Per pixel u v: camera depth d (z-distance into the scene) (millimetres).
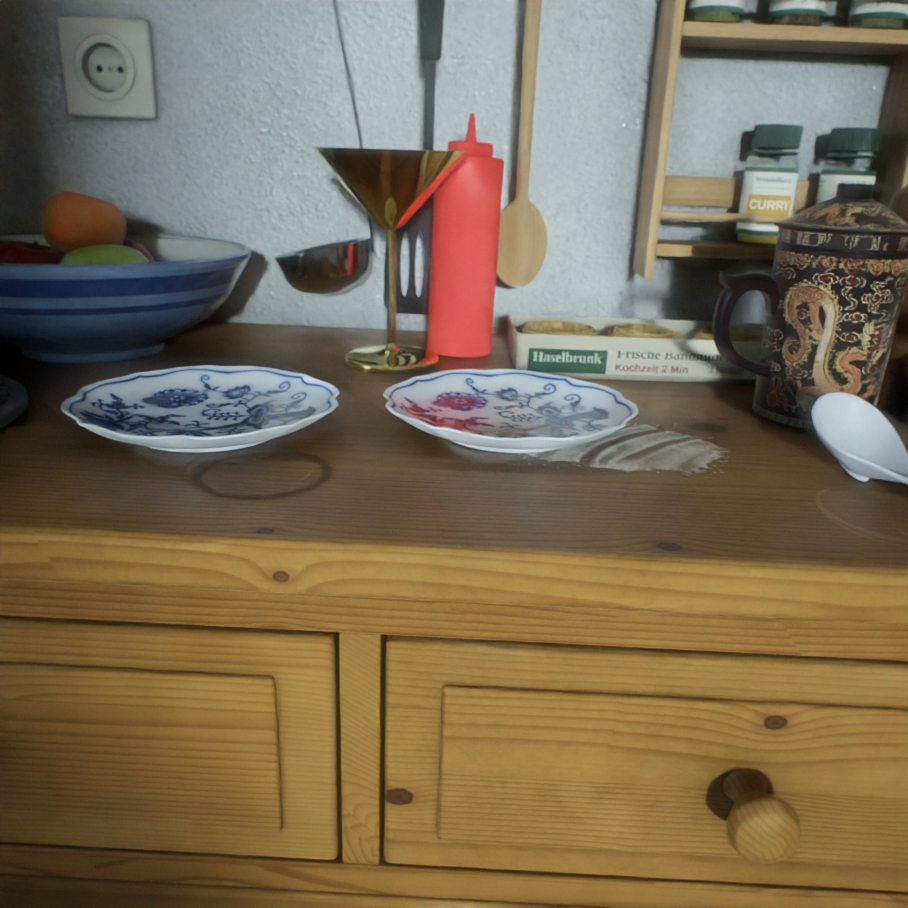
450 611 370
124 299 542
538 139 721
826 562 336
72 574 340
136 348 612
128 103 712
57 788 405
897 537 362
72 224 587
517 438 412
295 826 414
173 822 410
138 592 371
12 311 529
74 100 713
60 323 540
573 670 377
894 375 555
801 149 717
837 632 367
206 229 757
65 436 447
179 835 418
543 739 386
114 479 390
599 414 493
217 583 339
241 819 408
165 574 339
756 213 689
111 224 603
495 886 426
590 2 683
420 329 783
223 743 392
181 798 405
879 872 412
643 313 771
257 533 340
